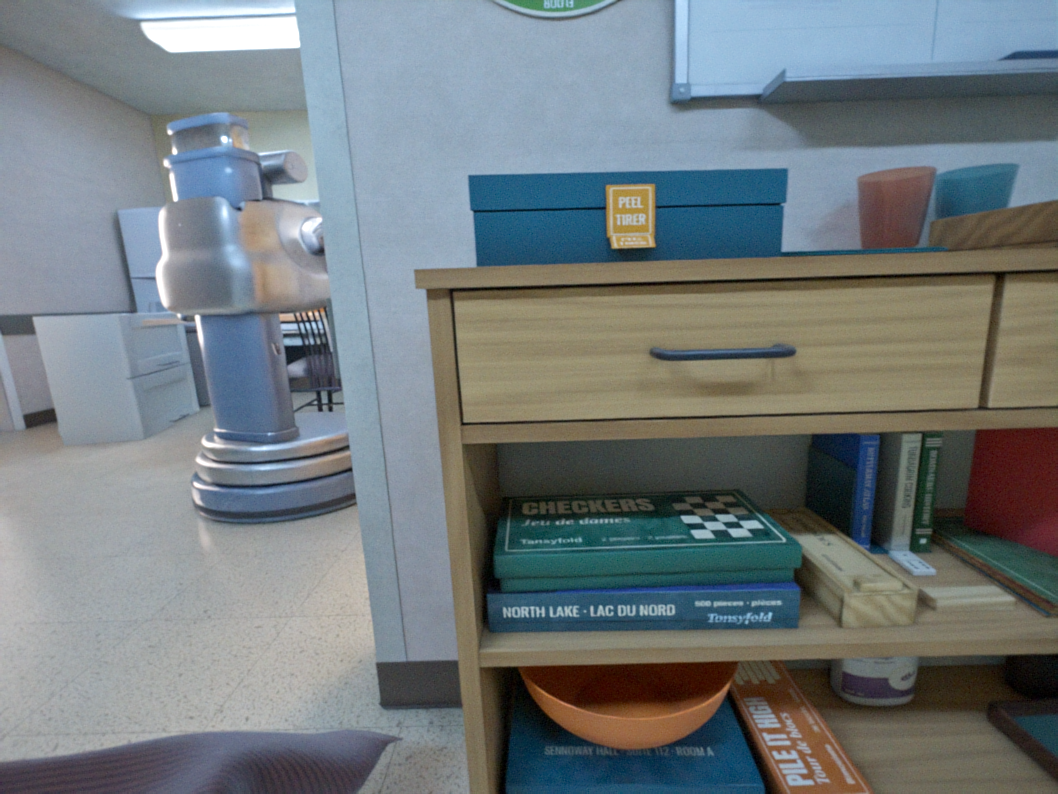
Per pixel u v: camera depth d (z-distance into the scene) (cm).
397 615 83.2
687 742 60.8
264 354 160.6
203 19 284.5
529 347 42.8
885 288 41.6
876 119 67.9
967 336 42.4
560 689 66.6
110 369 264.6
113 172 382.7
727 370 43.1
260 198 156.5
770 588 50.2
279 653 101.1
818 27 64.6
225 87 374.3
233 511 160.6
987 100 67.4
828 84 61.7
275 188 433.8
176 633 108.4
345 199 70.1
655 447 75.7
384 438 77.3
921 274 44.8
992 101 67.4
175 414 311.9
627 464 76.3
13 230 307.8
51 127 335.0
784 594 50.0
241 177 150.7
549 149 68.9
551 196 44.4
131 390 268.4
